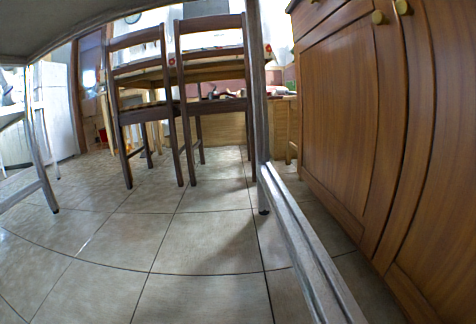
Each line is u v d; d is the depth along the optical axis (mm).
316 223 620
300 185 928
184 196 900
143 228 641
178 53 799
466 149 113
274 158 1326
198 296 369
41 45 414
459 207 121
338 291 164
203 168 1284
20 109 712
